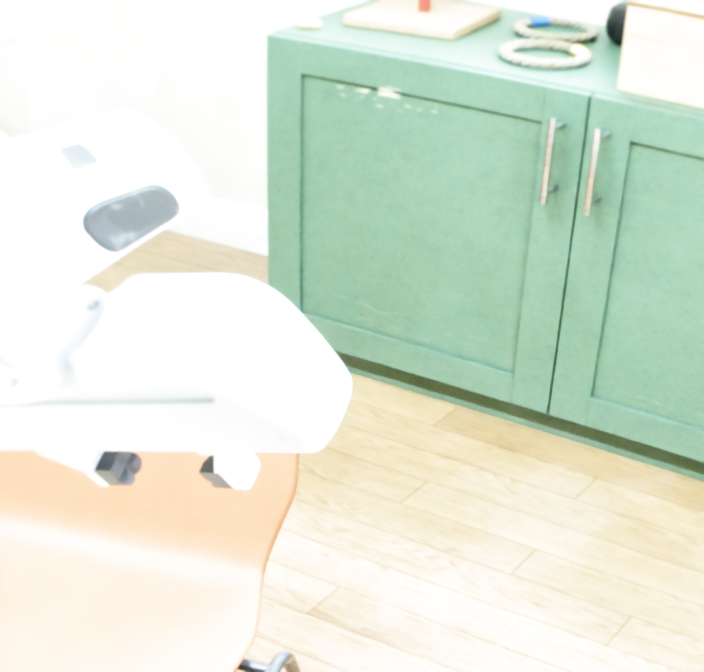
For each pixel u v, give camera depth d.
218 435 0.526
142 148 0.468
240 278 0.491
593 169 2.099
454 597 2.204
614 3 2.390
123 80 3.050
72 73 3.108
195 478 1.542
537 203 2.238
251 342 0.482
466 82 2.150
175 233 3.251
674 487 2.482
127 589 1.556
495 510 2.399
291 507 2.377
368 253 2.485
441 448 2.546
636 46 2.022
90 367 0.485
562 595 2.222
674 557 2.316
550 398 2.499
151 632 1.496
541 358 2.441
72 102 3.167
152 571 1.582
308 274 2.585
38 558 1.591
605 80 2.125
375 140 2.317
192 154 3.098
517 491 2.448
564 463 2.526
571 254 2.271
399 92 2.230
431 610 2.176
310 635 2.114
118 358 0.483
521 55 2.213
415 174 2.324
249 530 1.555
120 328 0.492
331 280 2.568
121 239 0.465
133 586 1.561
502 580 2.245
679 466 2.504
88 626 1.498
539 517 2.388
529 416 2.599
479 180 2.271
